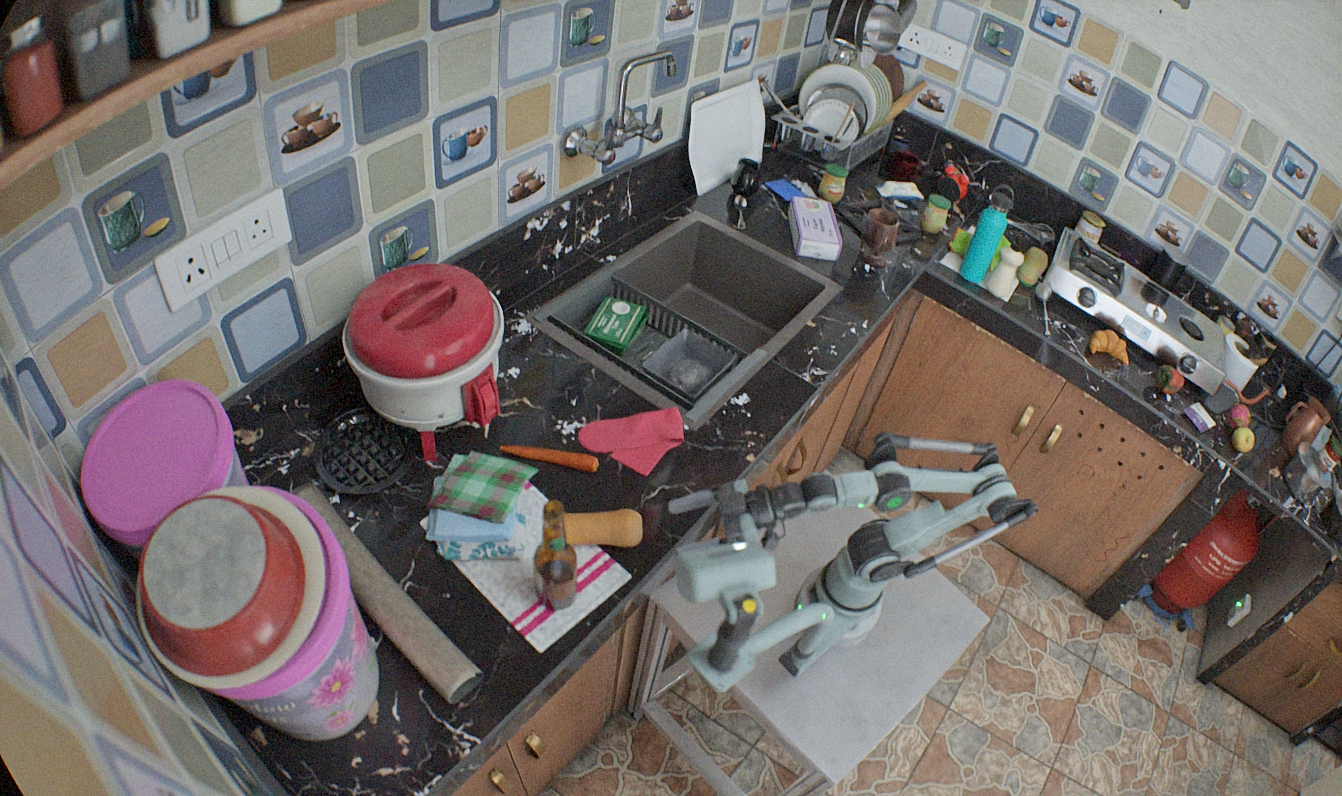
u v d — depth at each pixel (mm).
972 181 2163
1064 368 1630
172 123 664
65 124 375
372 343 986
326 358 1127
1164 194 1741
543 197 1437
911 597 1203
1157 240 1837
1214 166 1570
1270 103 1324
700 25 1529
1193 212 1699
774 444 1278
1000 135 2021
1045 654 1835
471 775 853
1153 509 1656
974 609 1194
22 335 575
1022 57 1818
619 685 1436
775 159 2054
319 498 1007
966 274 1733
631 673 1467
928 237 1868
